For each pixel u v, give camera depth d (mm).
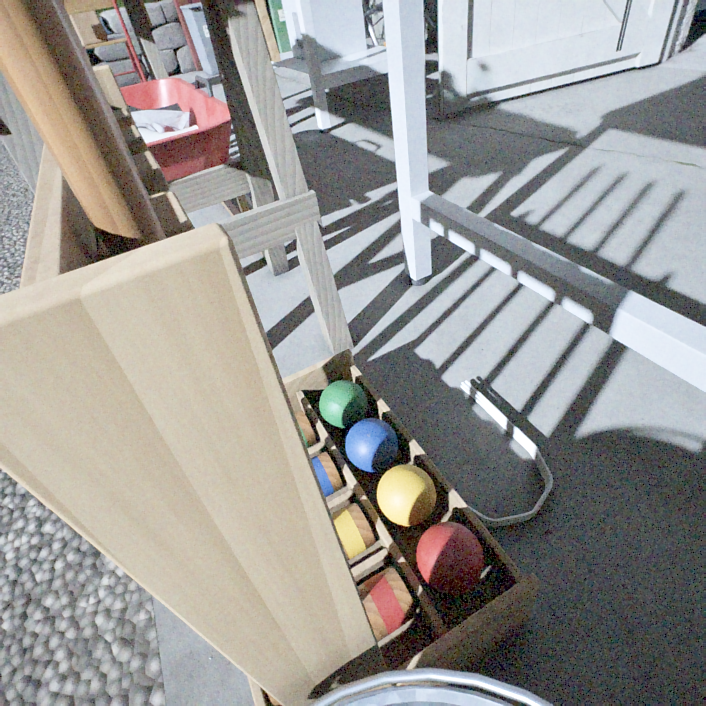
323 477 580
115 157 147
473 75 1896
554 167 1445
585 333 856
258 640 216
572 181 1352
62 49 127
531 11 1838
